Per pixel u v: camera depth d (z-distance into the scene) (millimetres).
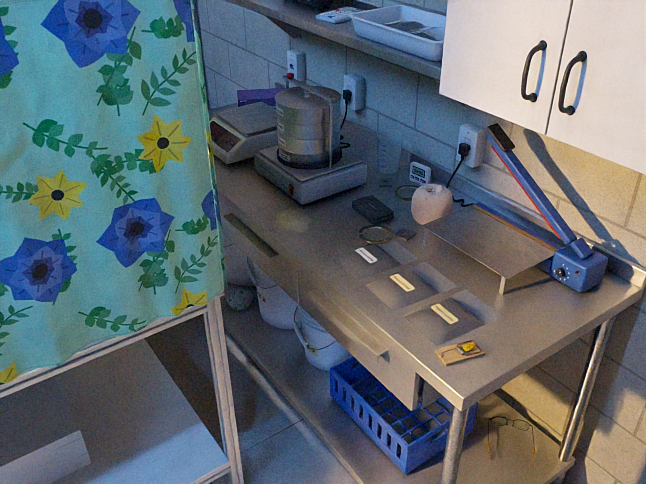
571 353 1864
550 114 1303
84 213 1243
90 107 1150
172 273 1422
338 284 1587
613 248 1624
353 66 2300
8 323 1258
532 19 1257
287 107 1860
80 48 1095
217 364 1690
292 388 2201
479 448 1977
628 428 1775
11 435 1805
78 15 1071
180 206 1363
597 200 1617
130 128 1217
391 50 1744
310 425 2086
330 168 1948
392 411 2108
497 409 2112
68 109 1129
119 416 2060
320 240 1763
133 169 1264
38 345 1307
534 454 1925
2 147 1088
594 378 1733
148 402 2111
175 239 1399
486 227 1707
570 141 1276
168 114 1248
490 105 1422
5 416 1865
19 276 1211
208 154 1401
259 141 2189
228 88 3260
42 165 1157
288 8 2196
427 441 1870
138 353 2314
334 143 1951
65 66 1093
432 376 1326
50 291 1267
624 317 1665
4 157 1097
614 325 1700
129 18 1121
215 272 1516
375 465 1926
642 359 1660
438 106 1995
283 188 1983
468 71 1444
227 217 1996
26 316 1263
